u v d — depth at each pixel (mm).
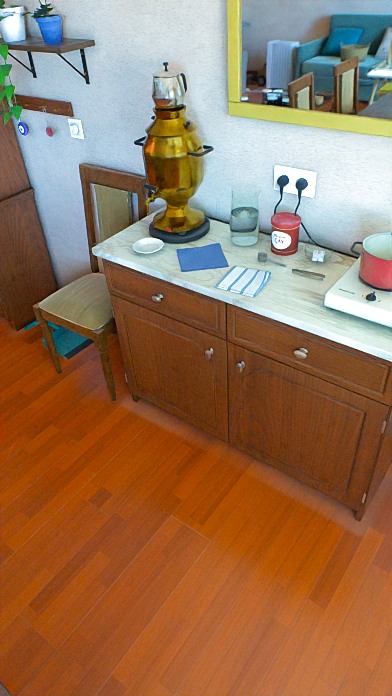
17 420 2379
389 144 1475
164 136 1644
